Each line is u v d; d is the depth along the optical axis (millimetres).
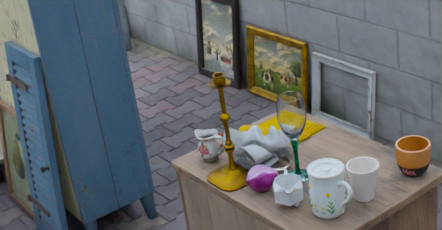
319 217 1827
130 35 5760
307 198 1909
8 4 3069
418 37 3405
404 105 3638
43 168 3131
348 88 3939
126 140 3287
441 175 1912
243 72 4693
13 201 3806
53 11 2923
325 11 3869
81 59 3054
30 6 2861
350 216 1811
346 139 2149
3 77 3495
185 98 4638
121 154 3291
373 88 3738
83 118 3133
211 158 2119
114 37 3115
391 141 3810
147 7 5396
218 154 2125
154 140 4201
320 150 2115
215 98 4578
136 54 5430
